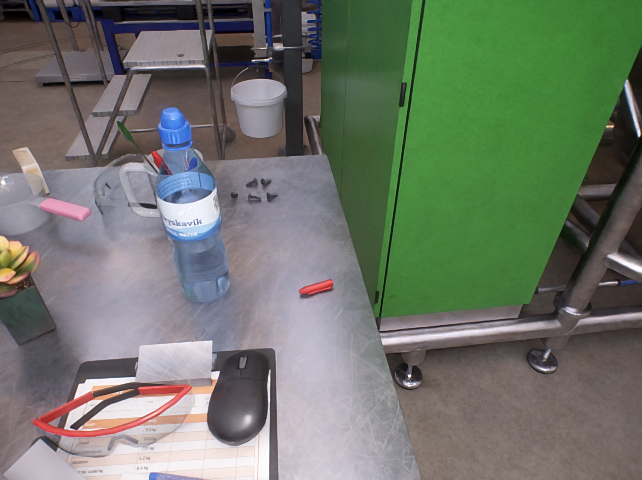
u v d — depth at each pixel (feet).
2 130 10.039
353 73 4.589
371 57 3.824
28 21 16.940
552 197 3.850
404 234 3.894
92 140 8.115
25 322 1.829
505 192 3.750
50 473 1.432
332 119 6.158
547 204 3.891
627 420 4.885
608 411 4.964
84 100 11.346
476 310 4.728
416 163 3.462
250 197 2.670
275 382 1.720
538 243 4.173
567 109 3.340
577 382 5.241
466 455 4.579
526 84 3.174
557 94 3.253
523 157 3.556
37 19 16.721
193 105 11.167
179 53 7.203
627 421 4.876
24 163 2.598
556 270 6.697
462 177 3.599
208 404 1.645
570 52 3.070
